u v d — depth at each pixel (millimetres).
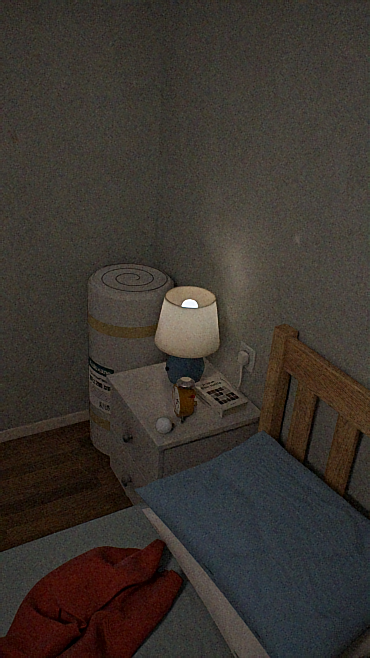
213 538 1247
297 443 1661
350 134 1342
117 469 2107
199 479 1390
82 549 1460
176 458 1752
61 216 2162
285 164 1568
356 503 1553
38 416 2528
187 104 1978
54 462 2388
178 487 1371
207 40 1802
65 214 2166
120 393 1901
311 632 1068
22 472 2323
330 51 1354
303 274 1581
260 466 1418
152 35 2027
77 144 2069
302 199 1531
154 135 2198
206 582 1296
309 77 1430
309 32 1405
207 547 1235
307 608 1100
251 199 1738
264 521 1272
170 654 1231
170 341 1830
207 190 1959
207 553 1230
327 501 1351
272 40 1530
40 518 2113
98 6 1901
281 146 1570
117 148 2149
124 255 2371
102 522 1547
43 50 1879
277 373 1661
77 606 1224
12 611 1294
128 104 2095
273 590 1129
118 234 2314
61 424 2594
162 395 1907
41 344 2370
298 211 1554
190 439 1726
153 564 1350
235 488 1354
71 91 1978
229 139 1788
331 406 1486
